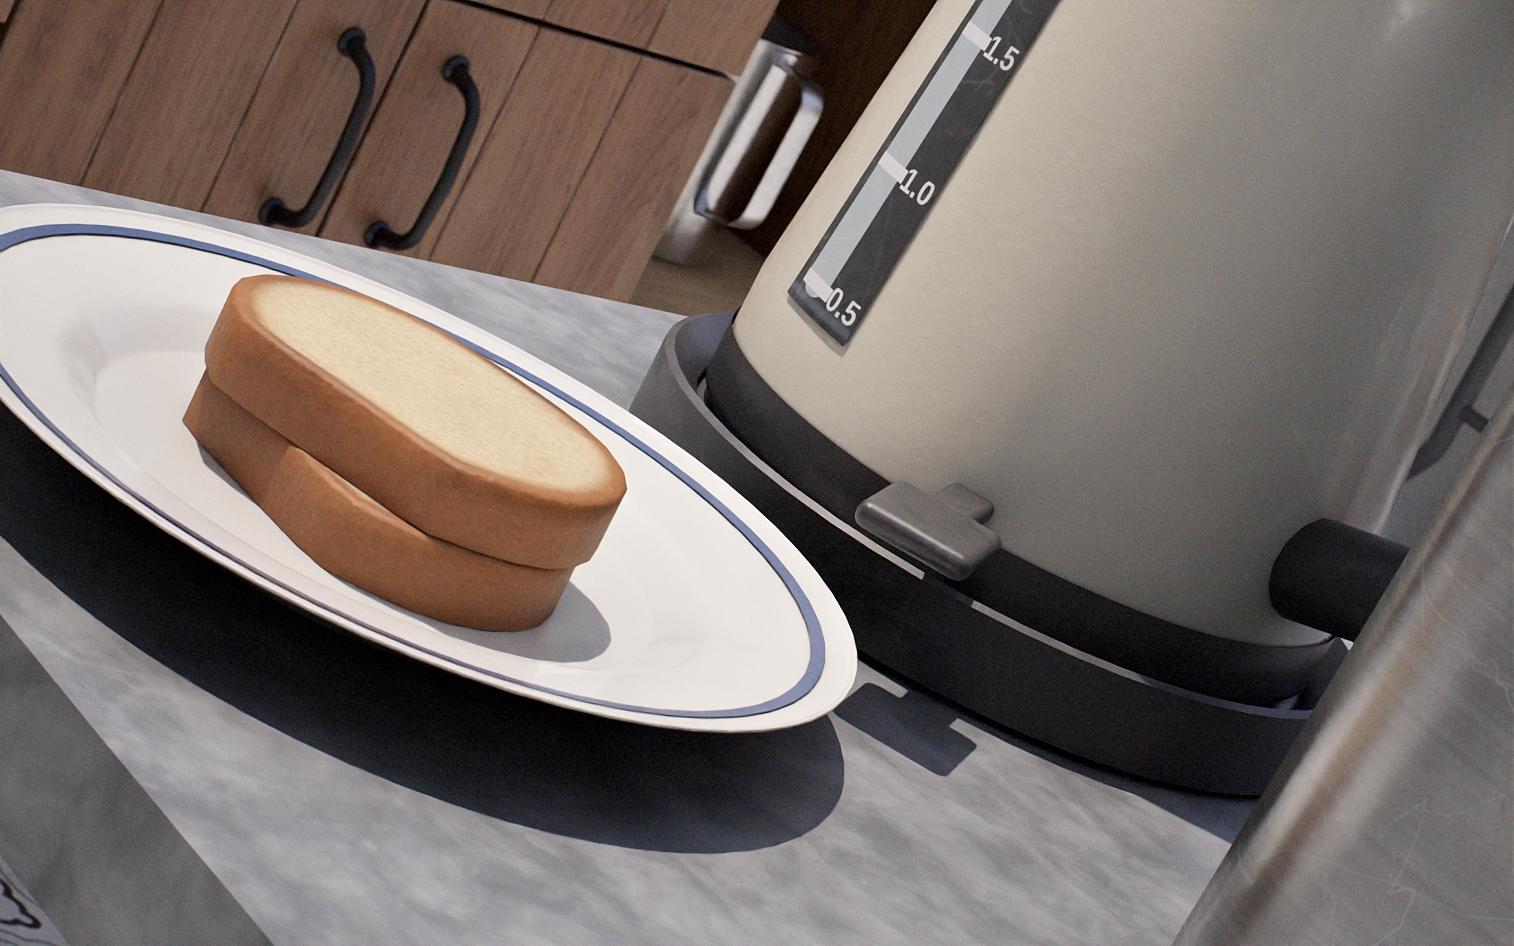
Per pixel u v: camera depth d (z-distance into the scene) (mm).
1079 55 724
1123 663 731
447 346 666
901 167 746
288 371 618
